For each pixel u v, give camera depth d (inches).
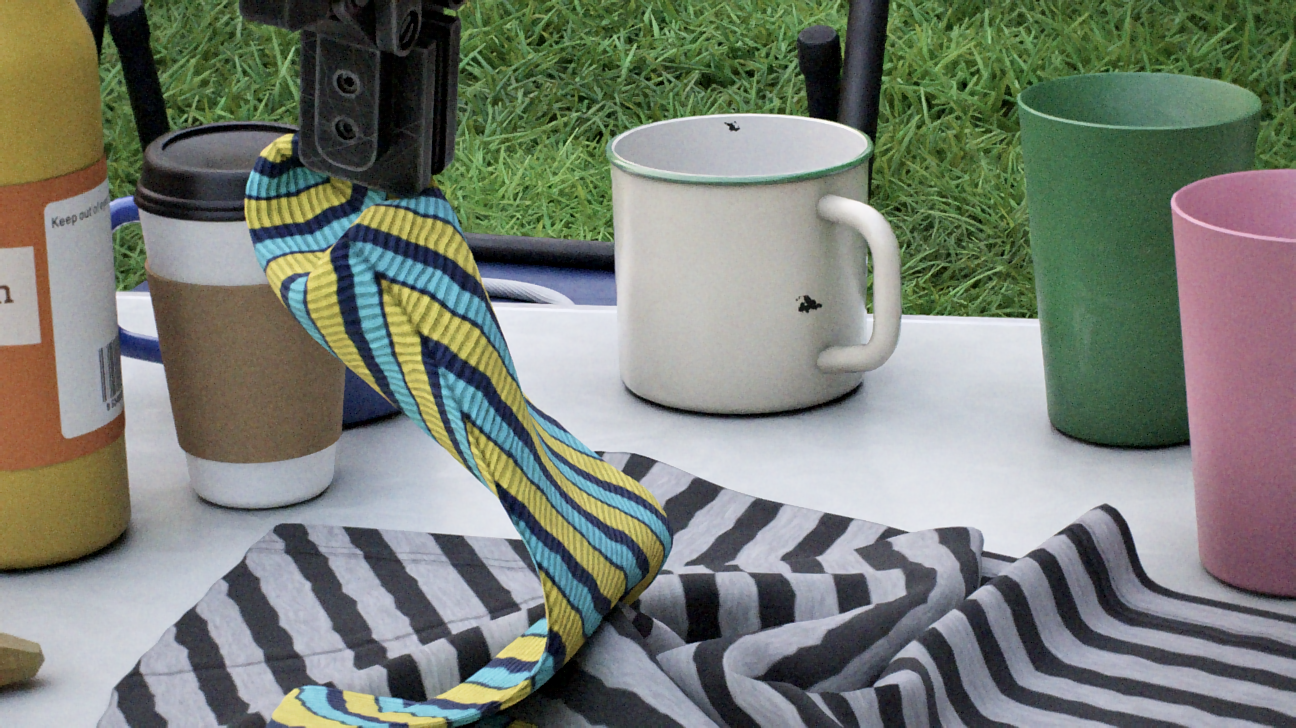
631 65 161.31
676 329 39.99
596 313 44.68
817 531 35.60
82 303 35.04
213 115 150.41
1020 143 142.49
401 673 31.15
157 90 65.72
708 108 146.59
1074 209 37.75
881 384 41.38
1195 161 37.22
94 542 35.84
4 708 31.99
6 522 35.24
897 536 34.88
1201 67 154.85
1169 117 39.73
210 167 36.27
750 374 39.92
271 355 36.47
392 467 38.74
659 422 40.14
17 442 34.98
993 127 144.00
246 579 35.05
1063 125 37.42
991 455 38.67
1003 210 126.13
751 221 39.30
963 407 40.42
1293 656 32.30
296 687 32.16
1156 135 37.00
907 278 123.04
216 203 35.78
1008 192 131.54
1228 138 37.34
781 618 32.17
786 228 39.41
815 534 35.56
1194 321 33.57
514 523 28.08
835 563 34.53
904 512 36.87
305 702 30.01
